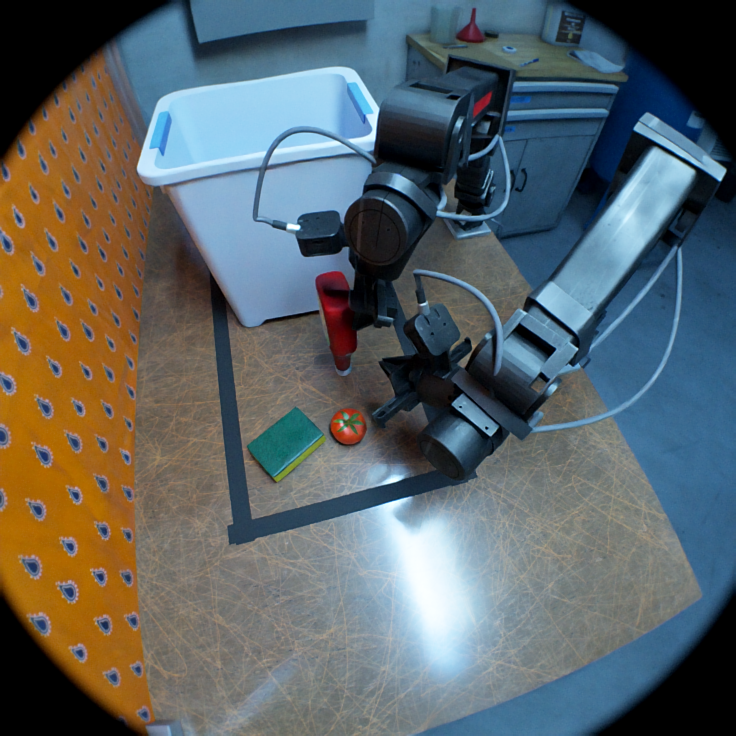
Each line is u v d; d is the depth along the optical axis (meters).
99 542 0.436
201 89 0.542
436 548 0.519
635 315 1.744
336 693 0.429
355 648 0.456
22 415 0.359
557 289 0.294
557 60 1.268
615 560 0.503
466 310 0.737
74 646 0.325
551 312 0.292
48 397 0.410
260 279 0.612
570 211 2.151
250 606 0.480
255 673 0.439
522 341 0.306
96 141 0.645
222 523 0.536
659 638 1.054
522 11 1.349
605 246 0.282
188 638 0.457
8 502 0.307
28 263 0.411
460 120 0.295
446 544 0.522
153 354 0.687
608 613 0.467
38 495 0.353
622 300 1.793
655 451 1.394
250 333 0.710
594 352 1.633
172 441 0.600
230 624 0.468
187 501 0.551
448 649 0.454
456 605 0.481
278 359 0.680
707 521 1.244
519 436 0.331
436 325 0.385
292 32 1.262
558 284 0.296
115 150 0.736
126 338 0.653
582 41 1.503
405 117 0.293
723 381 1.554
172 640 0.455
